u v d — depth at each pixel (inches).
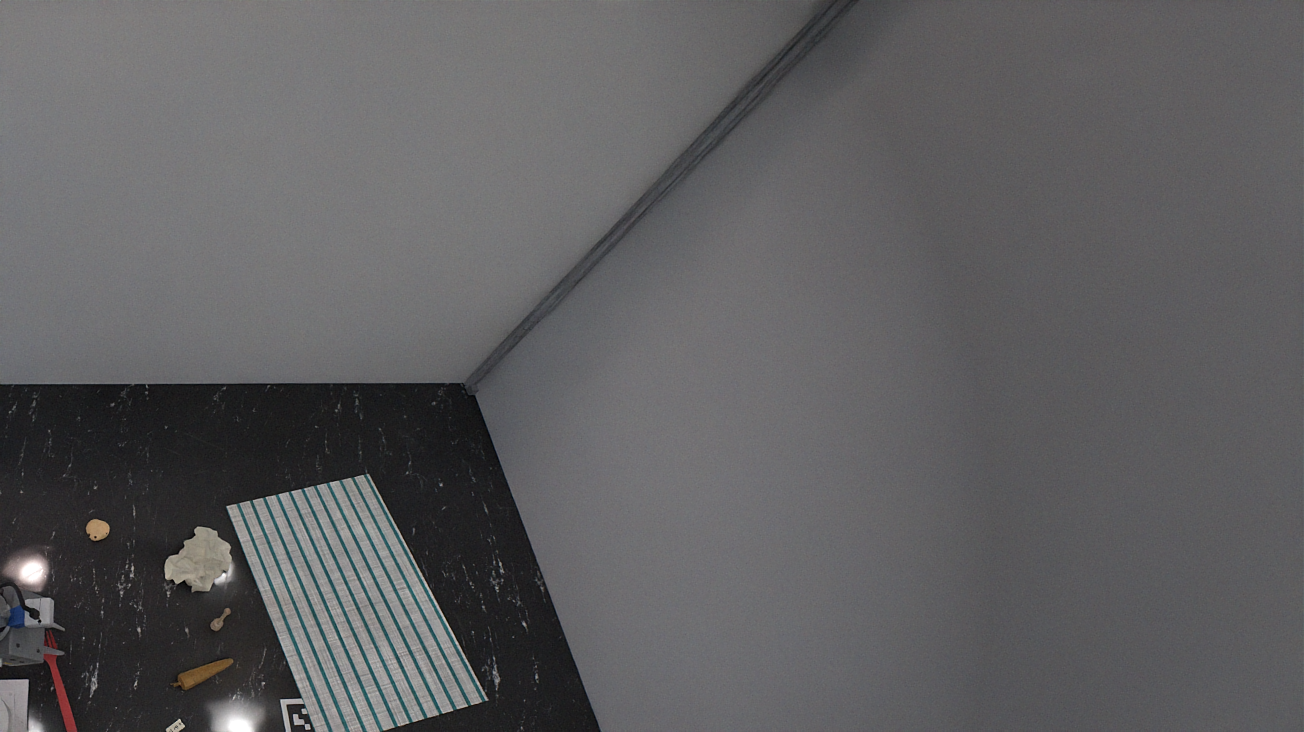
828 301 28.03
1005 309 22.68
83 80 29.88
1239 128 18.07
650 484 36.90
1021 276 22.28
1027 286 22.15
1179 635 19.15
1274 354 17.58
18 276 41.43
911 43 25.15
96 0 26.82
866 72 26.60
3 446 49.84
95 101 30.82
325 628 43.41
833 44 27.75
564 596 43.58
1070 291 21.19
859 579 27.02
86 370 51.12
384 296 43.85
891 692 26.00
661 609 36.29
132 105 31.04
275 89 30.46
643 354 37.27
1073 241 21.11
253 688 41.47
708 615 33.56
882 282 26.14
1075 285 21.08
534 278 42.53
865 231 26.69
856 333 27.04
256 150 33.41
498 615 44.17
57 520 46.90
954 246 23.98
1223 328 18.36
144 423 51.16
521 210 37.33
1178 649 19.17
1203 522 18.72
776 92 30.03
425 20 27.79
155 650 42.51
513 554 46.39
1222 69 18.33
